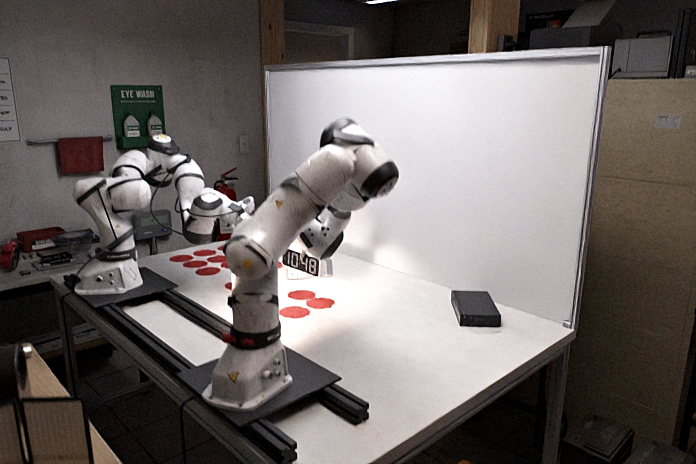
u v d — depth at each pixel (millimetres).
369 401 1296
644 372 2154
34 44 2708
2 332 2853
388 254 2267
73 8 2796
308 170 1169
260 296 1226
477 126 1848
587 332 2303
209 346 1571
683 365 2042
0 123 2668
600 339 2266
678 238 1983
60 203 2929
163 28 3131
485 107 1813
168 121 3255
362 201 1402
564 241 1687
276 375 1259
